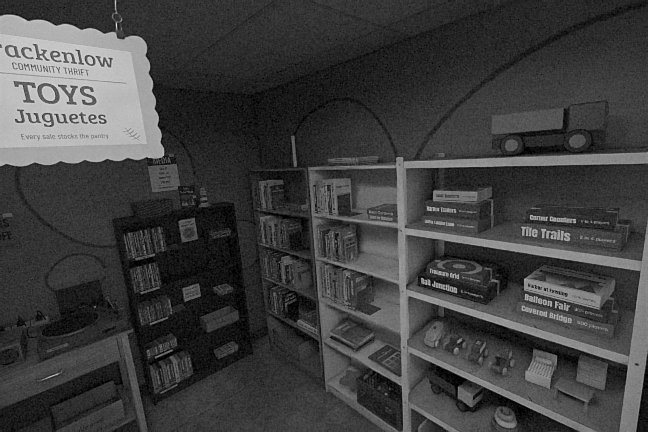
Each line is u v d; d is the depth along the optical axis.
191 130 2.666
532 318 1.266
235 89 2.749
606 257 1.007
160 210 2.398
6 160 0.744
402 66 1.832
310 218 2.260
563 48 1.295
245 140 3.007
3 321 2.009
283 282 2.731
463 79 1.600
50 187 2.098
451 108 1.671
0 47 0.720
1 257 1.975
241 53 1.835
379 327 2.346
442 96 1.694
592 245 1.113
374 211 1.849
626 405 1.036
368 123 2.084
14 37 0.733
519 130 1.214
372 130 2.071
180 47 1.674
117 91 0.876
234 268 2.984
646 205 1.202
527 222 1.239
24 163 0.765
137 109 0.912
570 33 1.270
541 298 1.244
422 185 1.728
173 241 2.650
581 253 1.052
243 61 1.985
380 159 2.067
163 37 1.528
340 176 2.353
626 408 1.038
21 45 0.742
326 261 2.214
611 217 1.061
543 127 1.162
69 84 0.806
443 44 1.640
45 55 0.771
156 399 2.517
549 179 1.412
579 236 1.109
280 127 2.794
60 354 1.754
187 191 2.586
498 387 1.349
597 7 1.200
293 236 2.596
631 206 1.233
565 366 1.442
